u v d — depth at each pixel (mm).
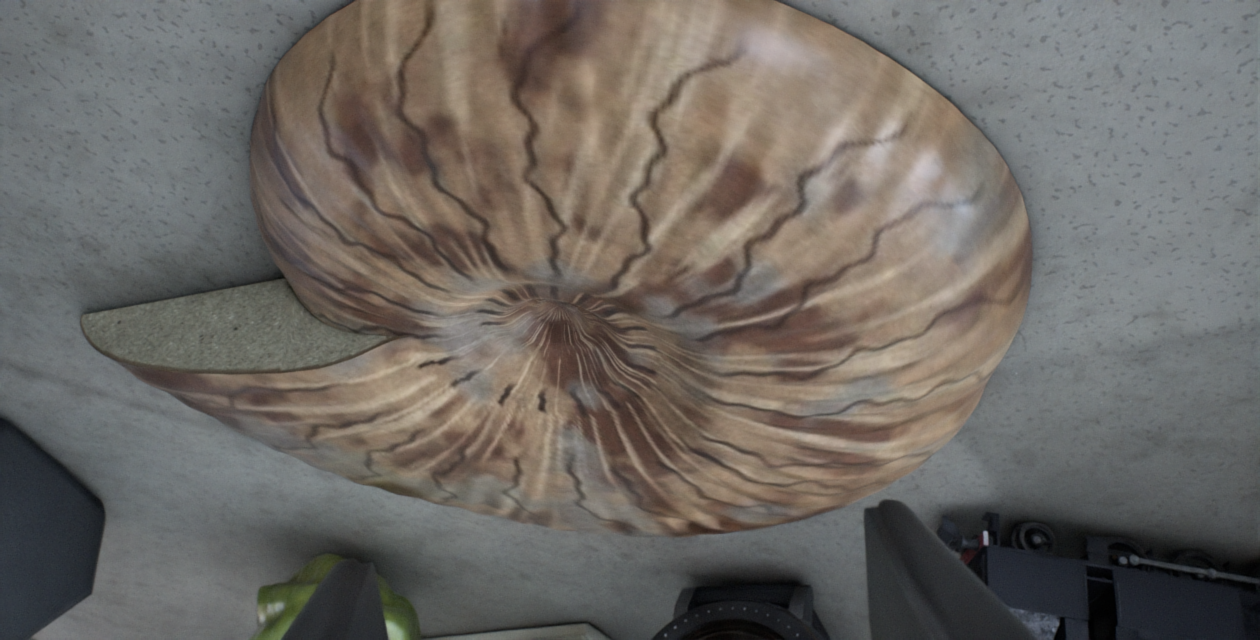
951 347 166
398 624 274
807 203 144
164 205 186
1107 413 198
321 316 184
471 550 278
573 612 301
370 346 179
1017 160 154
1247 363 183
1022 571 221
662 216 145
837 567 260
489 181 145
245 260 195
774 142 139
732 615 257
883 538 89
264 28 153
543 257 154
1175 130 147
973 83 145
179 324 201
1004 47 140
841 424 177
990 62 142
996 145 153
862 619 281
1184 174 152
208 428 245
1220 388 189
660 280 153
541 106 138
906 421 180
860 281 152
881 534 89
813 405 172
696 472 192
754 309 155
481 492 212
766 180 141
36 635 376
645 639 310
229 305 199
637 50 136
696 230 146
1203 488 214
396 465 208
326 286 173
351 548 286
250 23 152
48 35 159
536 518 220
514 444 195
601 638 308
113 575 323
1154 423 199
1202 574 228
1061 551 240
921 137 144
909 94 143
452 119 141
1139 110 145
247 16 151
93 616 353
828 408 173
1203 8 132
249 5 150
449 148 144
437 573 292
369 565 93
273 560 299
